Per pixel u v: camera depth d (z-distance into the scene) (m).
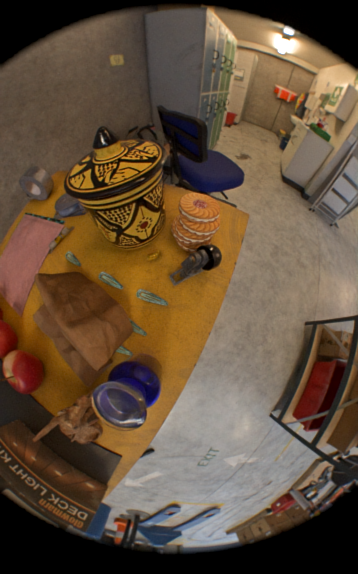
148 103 0.733
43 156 0.421
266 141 2.033
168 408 0.171
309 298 1.097
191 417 0.836
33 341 0.191
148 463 0.661
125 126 0.757
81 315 0.165
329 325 1.011
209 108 0.840
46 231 0.255
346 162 0.658
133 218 0.161
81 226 0.257
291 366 0.928
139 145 0.128
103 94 0.404
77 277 0.207
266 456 0.626
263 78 1.004
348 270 1.191
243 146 1.831
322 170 0.983
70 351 0.180
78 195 0.111
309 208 1.443
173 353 0.197
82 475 0.090
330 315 1.040
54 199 0.288
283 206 1.409
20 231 0.261
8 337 0.154
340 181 0.848
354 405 0.253
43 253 0.239
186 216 0.193
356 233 1.409
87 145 0.620
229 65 0.451
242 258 1.199
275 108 1.668
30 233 0.256
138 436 0.153
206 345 1.006
